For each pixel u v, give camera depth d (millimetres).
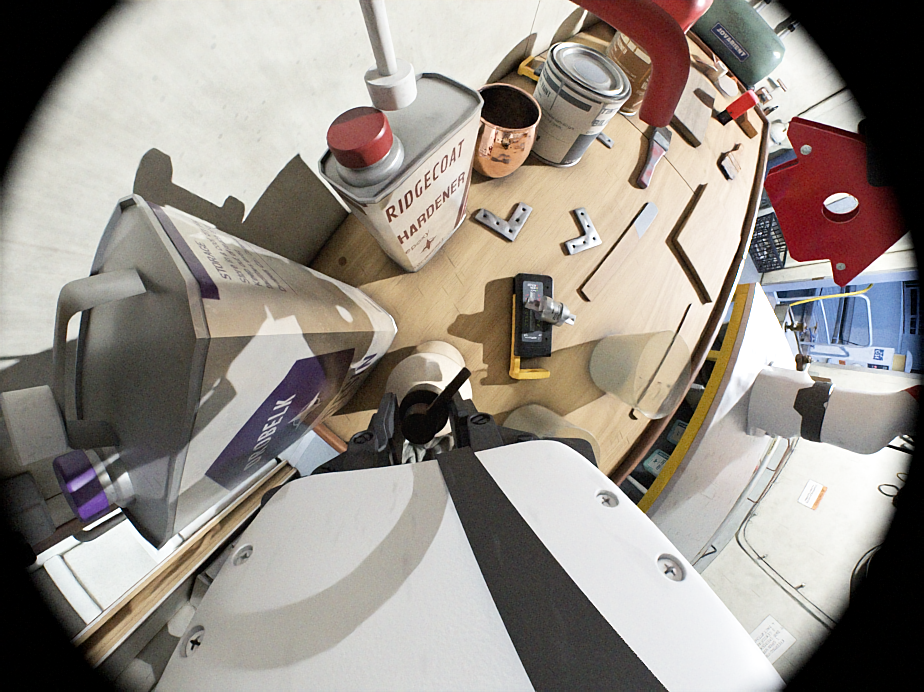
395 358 281
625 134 250
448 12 106
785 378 201
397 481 52
